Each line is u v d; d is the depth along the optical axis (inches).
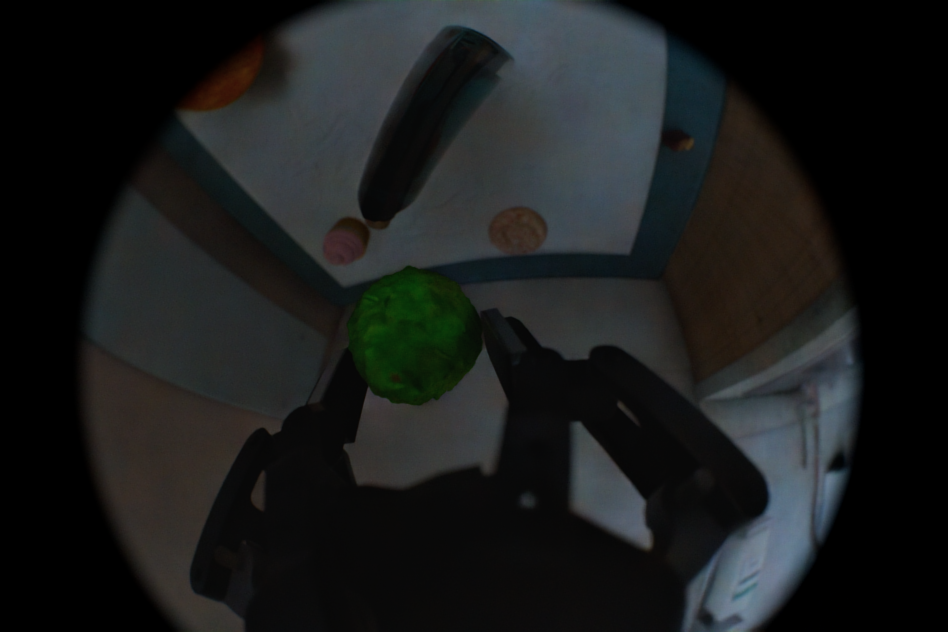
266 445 2.06
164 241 3.77
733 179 3.50
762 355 4.74
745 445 7.75
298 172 6.42
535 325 15.26
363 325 2.98
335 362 3.26
